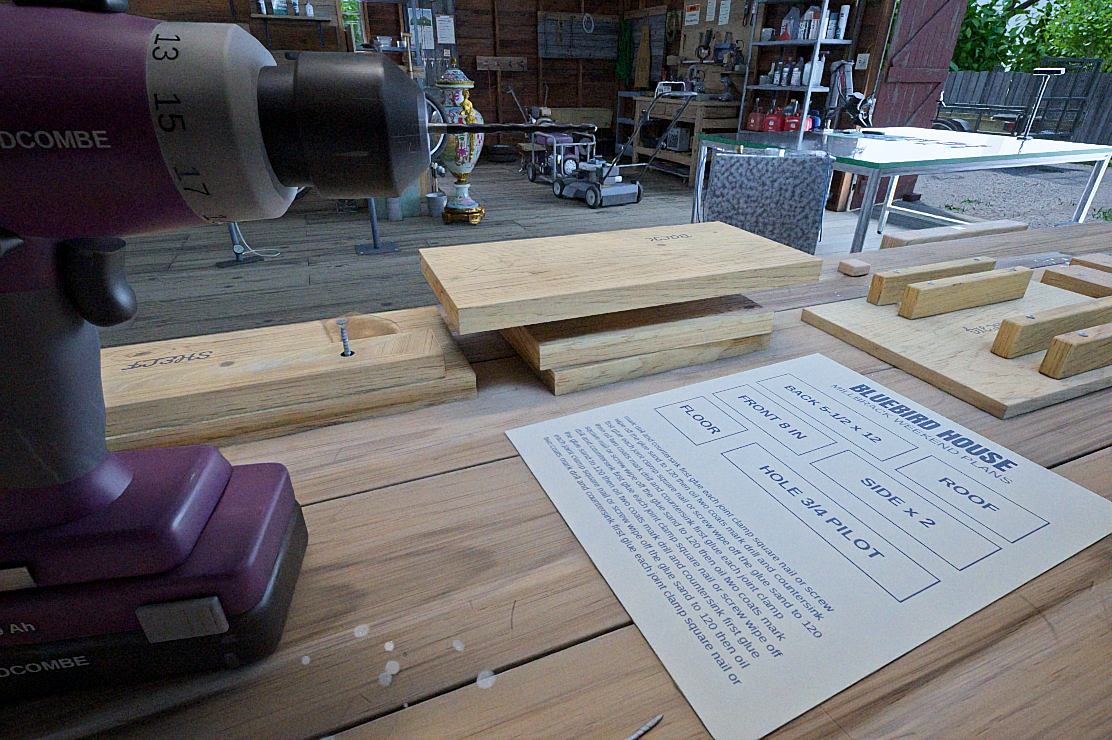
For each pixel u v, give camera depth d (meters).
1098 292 0.589
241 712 0.204
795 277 0.453
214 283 3.261
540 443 0.352
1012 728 0.203
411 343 0.394
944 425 0.377
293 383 0.350
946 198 5.873
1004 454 0.349
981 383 0.407
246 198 0.158
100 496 0.204
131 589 0.195
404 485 0.317
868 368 0.452
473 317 0.360
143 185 0.148
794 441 0.358
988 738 0.200
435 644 0.230
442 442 0.355
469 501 0.306
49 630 0.195
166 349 0.423
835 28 4.786
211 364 0.362
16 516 0.191
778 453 0.346
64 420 0.186
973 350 0.457
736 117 6.322
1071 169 7.893
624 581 0.258
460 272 0.414
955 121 8.183
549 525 0.291
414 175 0.175
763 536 0.284
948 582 0.260
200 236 4.158
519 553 0.274
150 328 2.687
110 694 0.210
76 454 0.194
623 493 0.312
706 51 6.374
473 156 4.344
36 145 0.136
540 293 0.377
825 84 5.179
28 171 0.139
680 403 0.397
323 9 4.368
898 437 0.363
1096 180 3.214
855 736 0.200
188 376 0.348
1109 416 0.392
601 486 0.317
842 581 0.259
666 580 0.258
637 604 0.247
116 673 0.208
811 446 0.353
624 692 0.213
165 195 0.152
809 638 0.233
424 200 5.305
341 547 0.276
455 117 4.139
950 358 0.443
